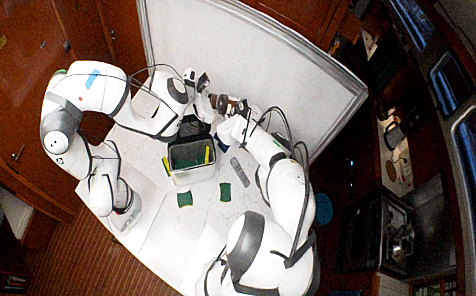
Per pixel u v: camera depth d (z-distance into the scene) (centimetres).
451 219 65.0
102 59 137.3
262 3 77.2
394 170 137.2
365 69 222.6
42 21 68.0
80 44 107.5
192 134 94.5
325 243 182.5
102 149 59.9
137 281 143.3
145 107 119.5
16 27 50.8
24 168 79.9
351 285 117.7
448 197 72.1
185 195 99.0
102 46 131.7
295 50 70.1
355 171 172.4
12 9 44.1
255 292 30.9
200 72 110.7
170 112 59.1
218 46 92.5
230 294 35.0
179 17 90.8
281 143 62.5
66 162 42.0
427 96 110.1
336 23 67.1
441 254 78.2
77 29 99.4
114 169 64.3
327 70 68.4
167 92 57.7
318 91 82.9
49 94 31.4
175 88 58.1
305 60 75.6
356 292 103.4
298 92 88.0
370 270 99.5
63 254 129.9
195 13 85.0
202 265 87.7
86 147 49.4
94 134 156.1
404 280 91.2
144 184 98.2
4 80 52.1
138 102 120.1
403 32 159.5
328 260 164.2
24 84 68.2
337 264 153.4
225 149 114.3
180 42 102.8
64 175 125.6
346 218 175.2
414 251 107.8
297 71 81.3
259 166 69.8
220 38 88.7
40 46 72.7
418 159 113.7
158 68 127.5
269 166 57.4
